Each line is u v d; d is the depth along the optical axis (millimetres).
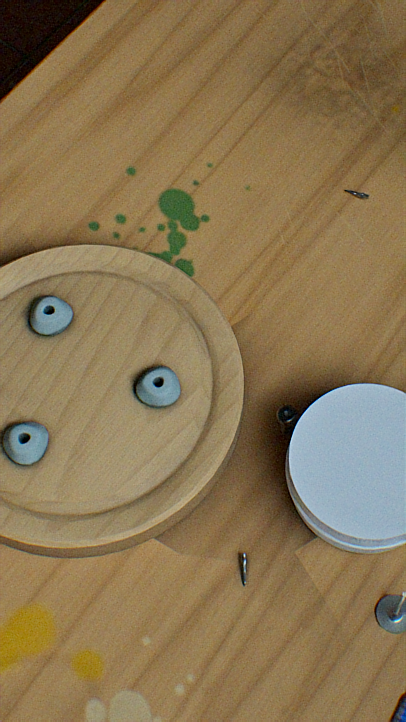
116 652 456
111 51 610
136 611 464
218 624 463
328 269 547
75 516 466
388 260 551
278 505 488
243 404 511
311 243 554
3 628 459
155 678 452
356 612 467
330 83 604
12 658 453
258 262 548
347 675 455
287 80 604
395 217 563
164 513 467
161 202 563
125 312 512
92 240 551
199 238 554
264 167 576
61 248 528
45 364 498
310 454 473
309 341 528
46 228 554
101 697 447
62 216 557
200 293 518
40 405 488
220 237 554
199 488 474
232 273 545
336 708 448
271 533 482
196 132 585
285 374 519
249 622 464
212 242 553
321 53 614
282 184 571
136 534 464
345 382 518
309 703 449
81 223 556
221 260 548
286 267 547
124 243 551
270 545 480
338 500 464
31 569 471
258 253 550
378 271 548
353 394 487
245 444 502
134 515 466
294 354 524
